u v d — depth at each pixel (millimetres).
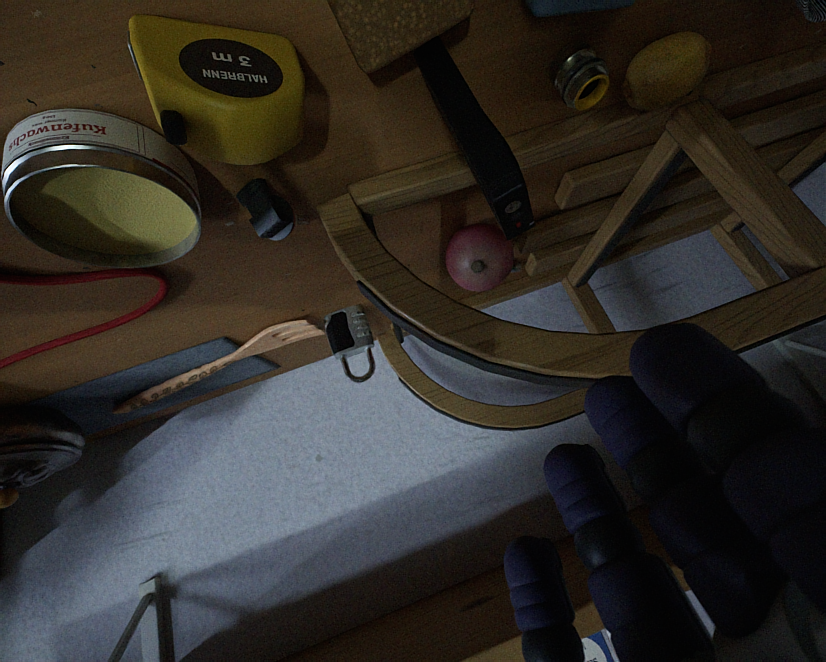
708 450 51
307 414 592
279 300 408
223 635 491
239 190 264
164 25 164
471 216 395
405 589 501
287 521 537
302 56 203
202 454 576
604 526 74
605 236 465
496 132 185
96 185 196
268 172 260
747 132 397
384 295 253
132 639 493
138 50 153
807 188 710
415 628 405
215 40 170
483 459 557
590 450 87
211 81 157
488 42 232
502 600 388
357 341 459
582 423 570
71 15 158
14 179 172
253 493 553
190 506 550
